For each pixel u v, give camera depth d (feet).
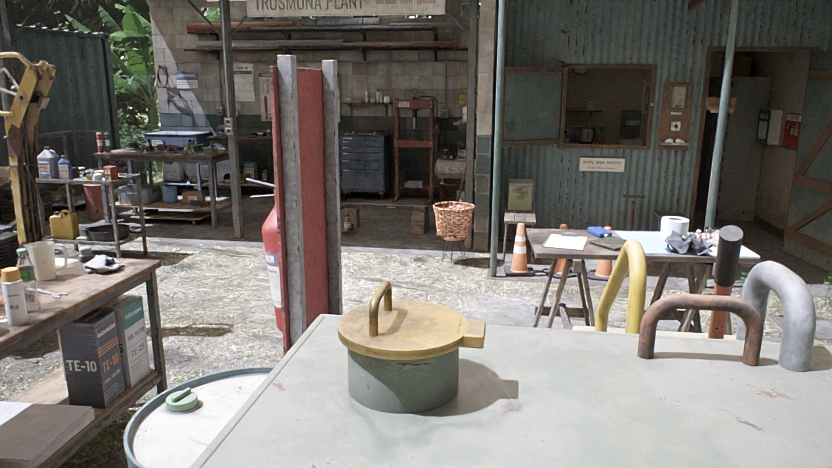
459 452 1.509
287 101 5.597
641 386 1.841
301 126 6.230
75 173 19.426
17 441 7.934
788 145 22.742
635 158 21.203
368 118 30.517
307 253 6.579
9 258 13.264
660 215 21.336
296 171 5.760
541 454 1.502
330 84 6.821
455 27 28.137
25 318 7.376
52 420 8.435
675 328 14.489
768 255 20.686
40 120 27.424
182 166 31.510
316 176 6.770
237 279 17.987
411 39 29.320
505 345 2.124
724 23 19.837
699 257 10.853
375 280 17.967
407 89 29.905
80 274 9.276
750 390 1.817
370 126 30.594
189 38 30.980
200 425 5.145
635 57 20.468
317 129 6.736
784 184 23.046
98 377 8.985
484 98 19.892
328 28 29.035
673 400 1.759
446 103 29.770
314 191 6.724
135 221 25.209
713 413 1.690
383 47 28.874
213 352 13.147
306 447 1.526
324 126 6.942
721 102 16.138
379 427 1.617
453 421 1.647
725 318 4.049
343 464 1.459
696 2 18.857
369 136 29.095
